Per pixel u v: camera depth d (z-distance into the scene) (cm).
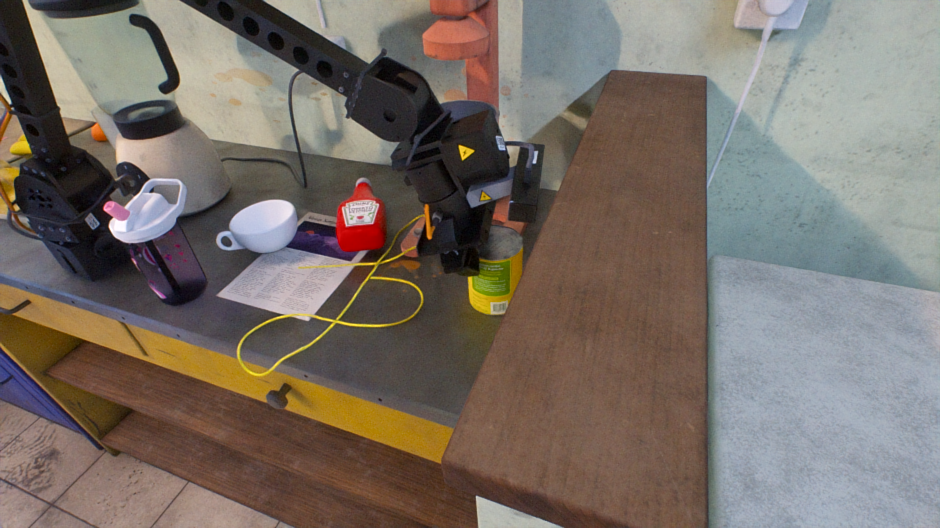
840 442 53.2
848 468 51.0
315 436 106.1
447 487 95.9
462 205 57.3
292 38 48.2
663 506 24.2
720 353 63.5
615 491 24.8
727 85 70.6
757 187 78.0
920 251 75.2
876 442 53.0
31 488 142.2
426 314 67.4
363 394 59.2
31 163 65.6
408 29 82.7
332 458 101.9
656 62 72.0
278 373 68.0
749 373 60.7
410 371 59.8
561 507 24.7
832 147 70.6
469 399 29.6
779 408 56.8
